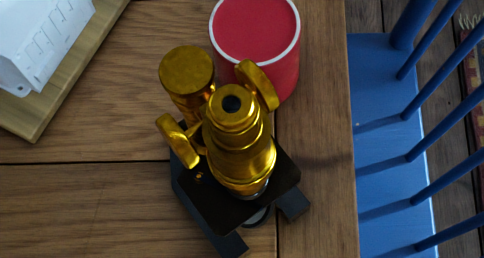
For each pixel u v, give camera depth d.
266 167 0.434
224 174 0.430
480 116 1.424
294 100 0.657
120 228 0.623
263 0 0.589
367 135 0.951
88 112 0.667
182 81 0.426
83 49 0.674
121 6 0.694
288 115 0.652
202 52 0.433
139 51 0.687
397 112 0.960
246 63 0.421
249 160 0.399
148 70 0.679
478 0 1.528
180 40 0.689
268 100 0.417
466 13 1.518
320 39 0.679
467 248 1.335
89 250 0.617
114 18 0.692
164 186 0.635
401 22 0.941
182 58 0.432
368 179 0.928
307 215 0.616
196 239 0.615
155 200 0.630
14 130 0.648
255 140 0.389
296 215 0.601
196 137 0.517
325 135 0.643
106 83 0.677
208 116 0.369
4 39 0.598
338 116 0.649
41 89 0.661
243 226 0.568
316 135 0.643
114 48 0.690
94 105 0.669
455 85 1.459
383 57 0.992
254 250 0.608
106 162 0.651
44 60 0.642
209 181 0.524
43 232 0.626
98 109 0.667
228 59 0.569
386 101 0.967
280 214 0.619
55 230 0.626
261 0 0.589
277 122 0.651
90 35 0.680
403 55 0.991
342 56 0.671
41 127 0.653
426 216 0.905
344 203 0.618
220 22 0.584
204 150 0.537
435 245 0.839
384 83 0.977
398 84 0.975
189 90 0.424
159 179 0.637
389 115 0.959
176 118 0.659
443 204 1.369
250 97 0.365
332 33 0.681
